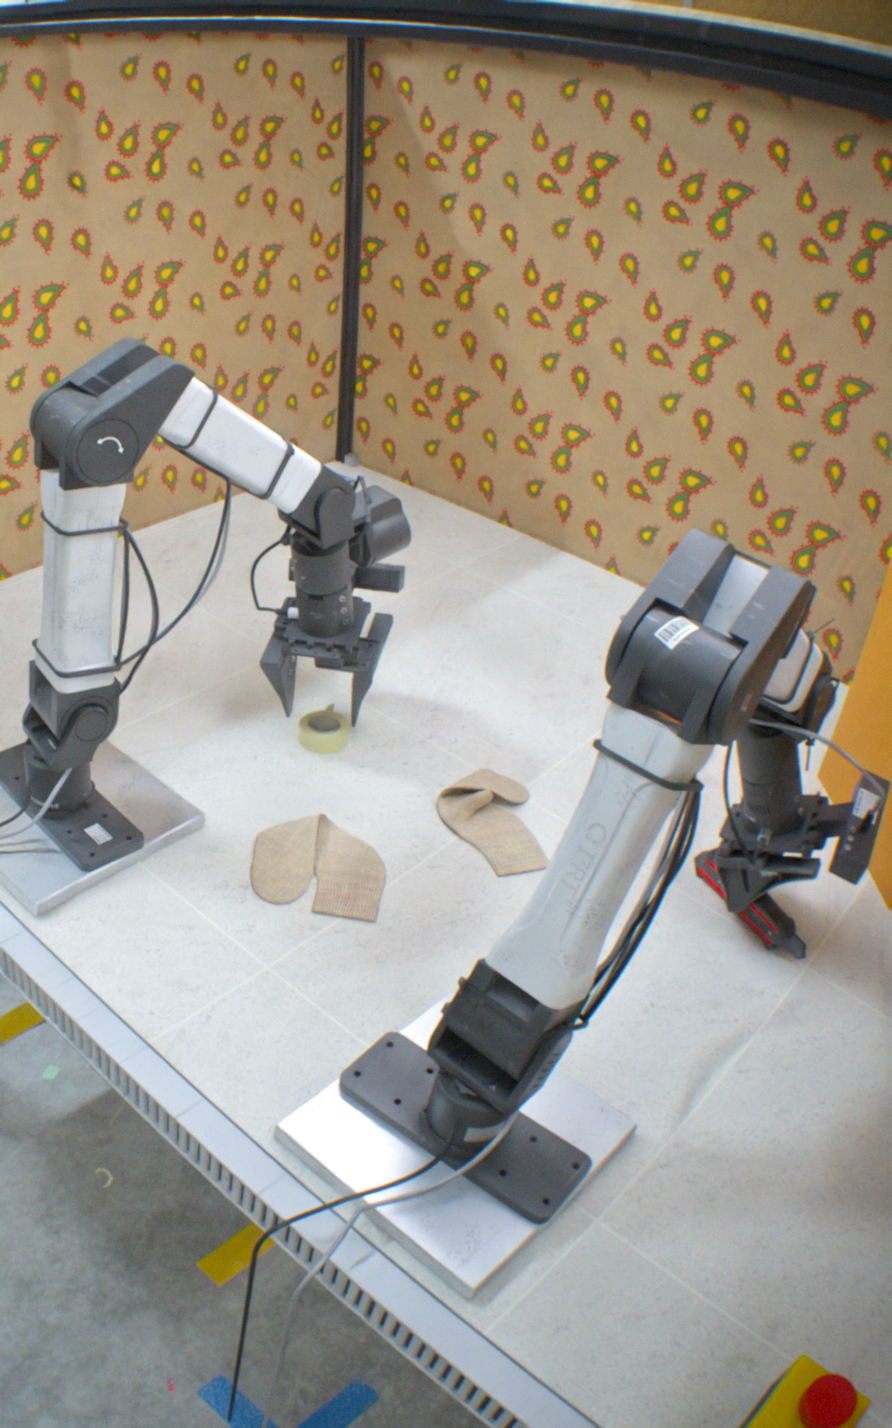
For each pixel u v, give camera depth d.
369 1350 1.276
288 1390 1.234
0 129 1.248
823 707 0.808
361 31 0.386
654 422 1.384
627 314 1.354
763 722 0.830
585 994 0.696
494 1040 0.694
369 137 1.575
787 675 0.739
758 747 0.841
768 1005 0.852
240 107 1.446
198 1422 1.201
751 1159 0.722
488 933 0.962
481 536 1.633
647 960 0.916
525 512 1.622
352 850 1.061
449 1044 0.741
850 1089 0.760
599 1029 0.856
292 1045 0.869
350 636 1.136
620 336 1.376
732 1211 0.686
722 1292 0.629
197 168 1.449
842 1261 0.626
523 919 0.693
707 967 0.900
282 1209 0.741
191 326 1.566
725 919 0.947
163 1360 1.283
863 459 1.148
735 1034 0.831
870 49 2.521
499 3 0.334
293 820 1.083
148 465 1.627
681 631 0.633
